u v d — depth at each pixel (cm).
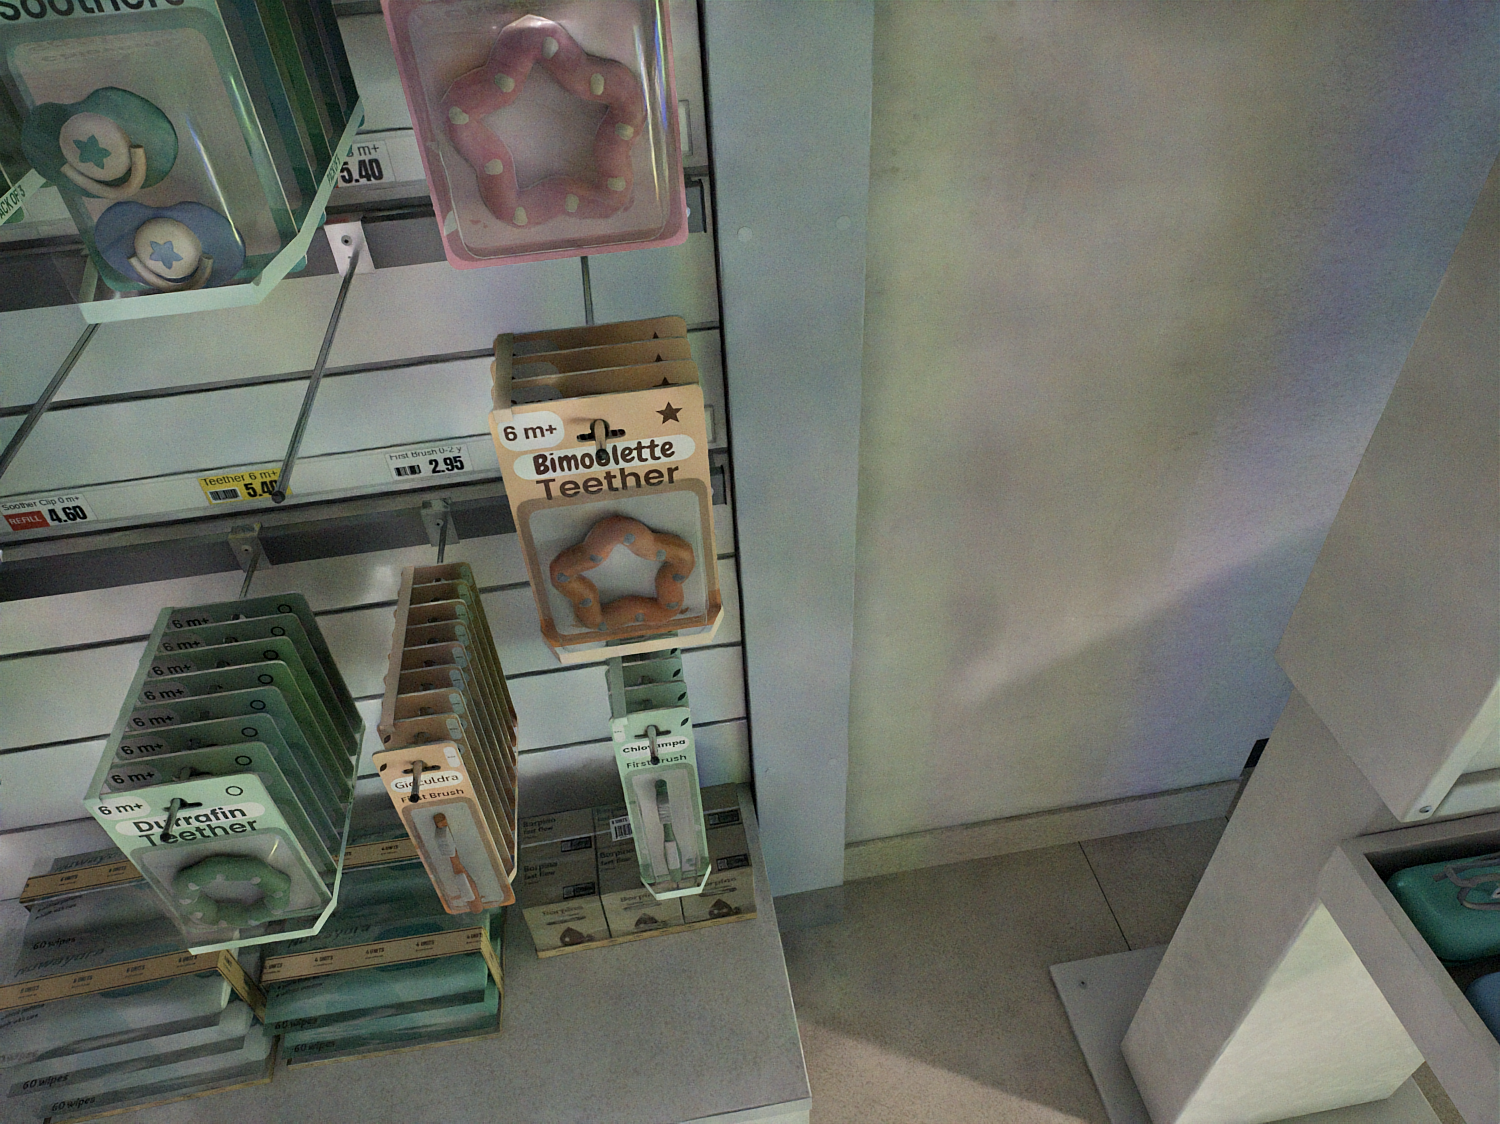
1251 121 72.0
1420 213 79.2
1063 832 131.3
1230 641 111.5
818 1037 116.0
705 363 74.7
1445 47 70.6
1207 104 70.7
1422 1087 108.6
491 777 69.3
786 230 65.3
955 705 111.4
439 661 66.8
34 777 92.4
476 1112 86.2
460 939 88.0
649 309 71.2
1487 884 63.2
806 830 111.8
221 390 70.2
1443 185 77.8
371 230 61.0
